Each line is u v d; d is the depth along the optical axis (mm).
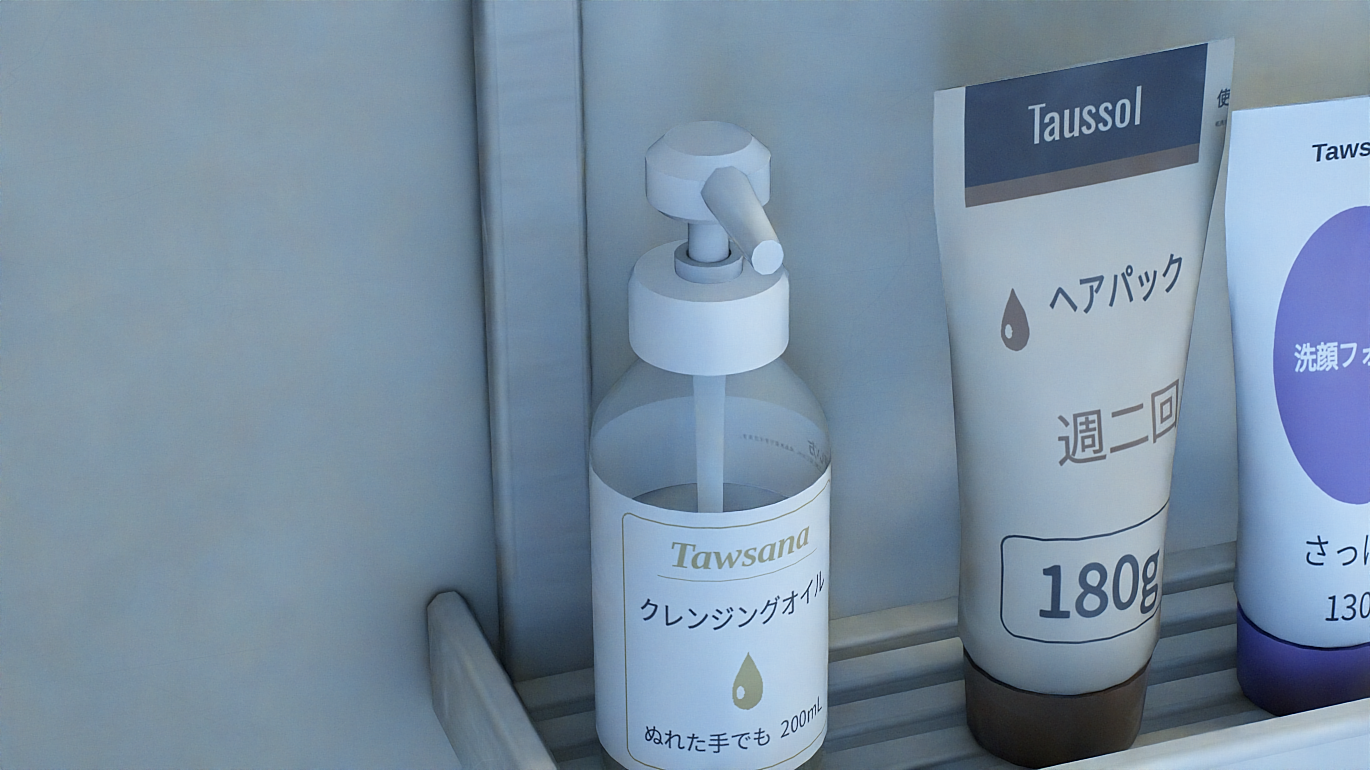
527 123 783
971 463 778
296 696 849
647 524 754
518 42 772
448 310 813
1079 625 787
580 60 783
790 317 849
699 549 752
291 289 796
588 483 836
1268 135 765
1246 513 814
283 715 850
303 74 771
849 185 837
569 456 829
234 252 786
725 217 715
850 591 895
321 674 849
